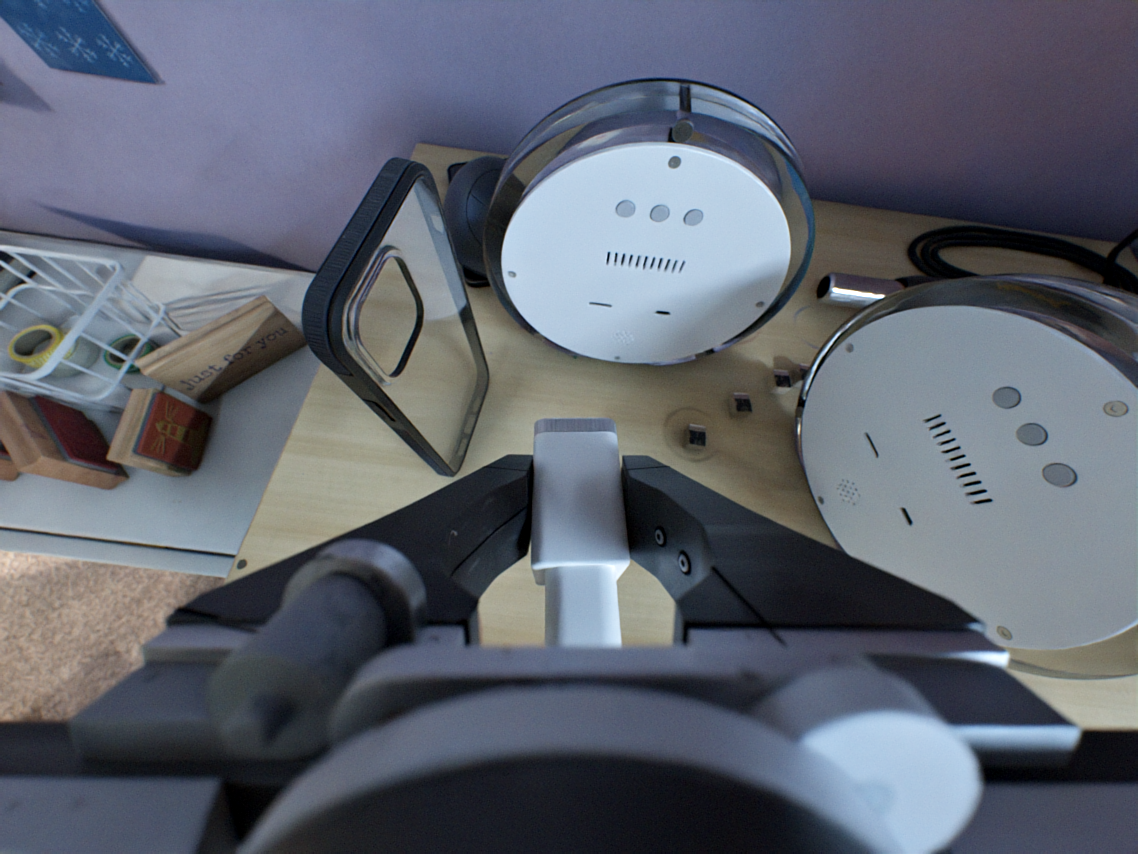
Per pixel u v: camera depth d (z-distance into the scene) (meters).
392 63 0.330
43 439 0.332
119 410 0.400
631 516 0.111
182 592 0.997
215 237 0.542
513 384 0.287
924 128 0.330
